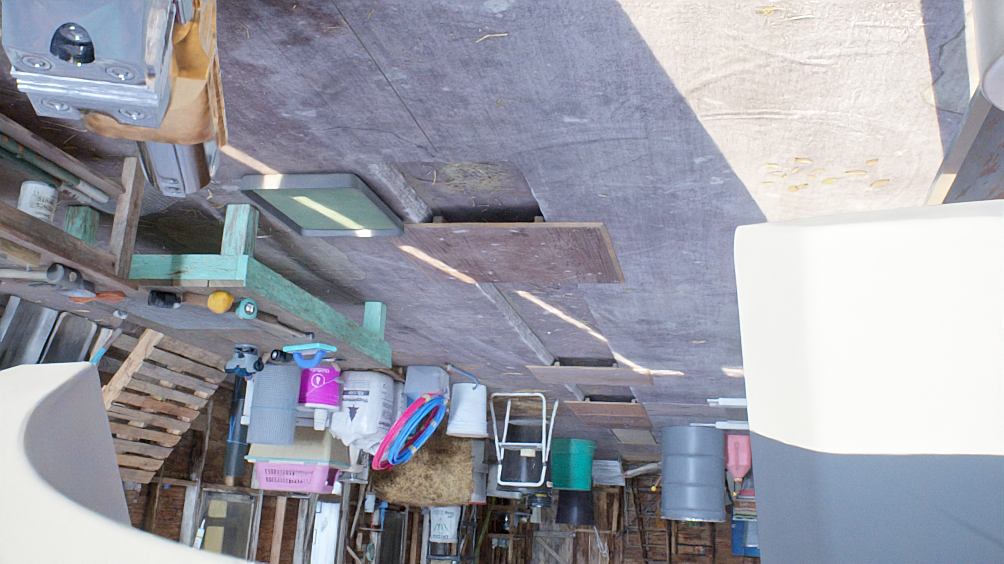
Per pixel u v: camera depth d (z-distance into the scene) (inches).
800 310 3.15
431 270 177.11
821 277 2.98
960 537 2.66
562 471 468.54
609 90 102.86
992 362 2.45
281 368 252.45
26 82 54.56
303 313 162.40
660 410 349.95
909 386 2.73
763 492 4.10
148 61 53.60
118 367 257.02
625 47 93.66
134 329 240.14
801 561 3.58
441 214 155.53
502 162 132.17
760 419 3.97
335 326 176.74
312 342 182.55
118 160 132.24
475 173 136.84
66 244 116.80
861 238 2.79
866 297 2.81
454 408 313.20
